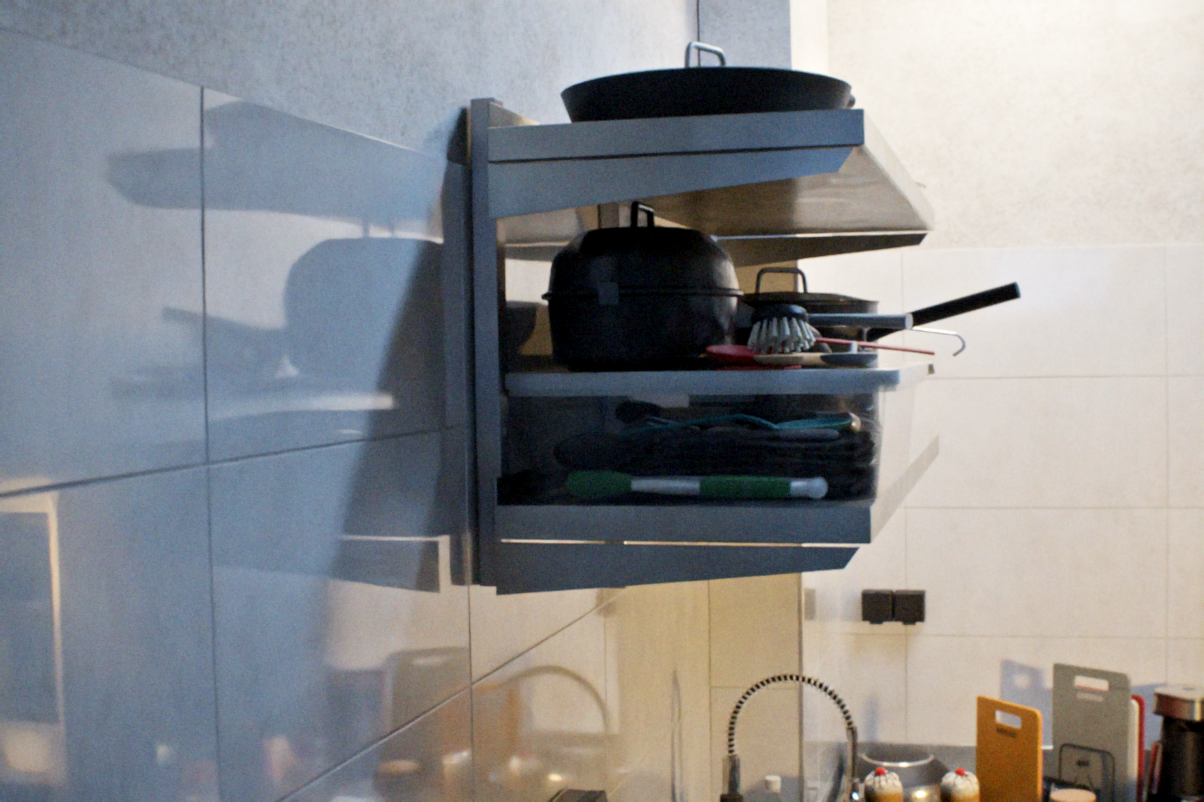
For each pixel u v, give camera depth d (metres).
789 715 3.169
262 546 1.337
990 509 3.670
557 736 2.170
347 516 1.508
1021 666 3.660
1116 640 3.603
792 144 1.717
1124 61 3.567
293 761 1.385
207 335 1.250
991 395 3.663
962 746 3.677
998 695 3.676
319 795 1.434
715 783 3.211
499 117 1.838
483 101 1.840
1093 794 3.138
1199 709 3.340
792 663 3.164
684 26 3.065
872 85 3.717
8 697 0.986
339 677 1.484
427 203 1.720
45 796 1.021
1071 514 3.623
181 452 1.209
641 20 2.717
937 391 3.694
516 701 1.998
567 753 2.216
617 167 1.771
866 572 3.748
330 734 1.462
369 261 1.566
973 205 3.666
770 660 3.176
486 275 1.845
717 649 3.203
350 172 1.522
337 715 1.478
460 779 1.796
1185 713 3.351
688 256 1.824
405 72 1.672
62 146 1.054
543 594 2.116
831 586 3.619
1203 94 3.523
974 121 3.659
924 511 3.710
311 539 1.431
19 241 1.007
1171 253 3.549
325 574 1.458
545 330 2.139
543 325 2.130
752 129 1.728
